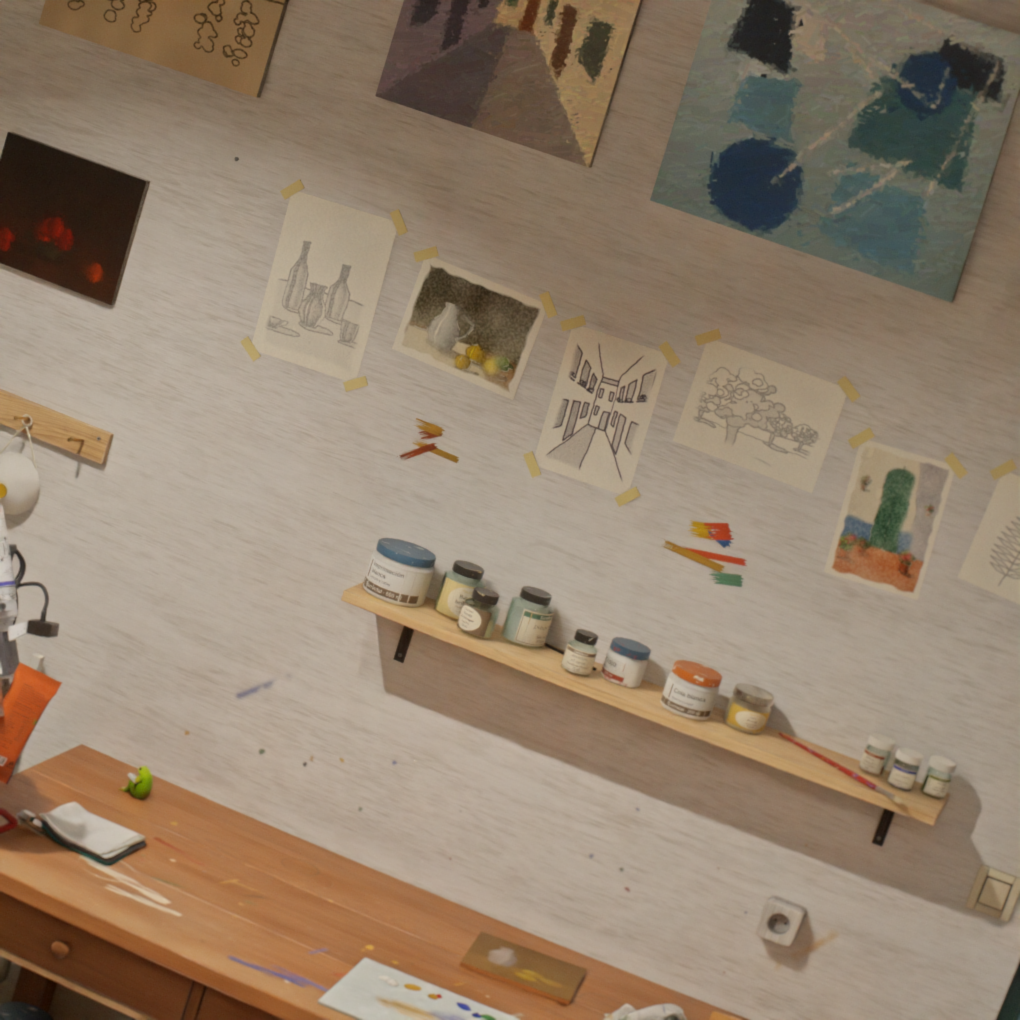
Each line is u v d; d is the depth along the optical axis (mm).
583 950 4715
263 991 4174
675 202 4627
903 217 4490
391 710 4836
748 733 4515
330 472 4871
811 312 4565
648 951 4674
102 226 5000
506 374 4753
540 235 4730
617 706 4525
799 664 4577
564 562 4721
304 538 4890
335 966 4352
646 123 4661
